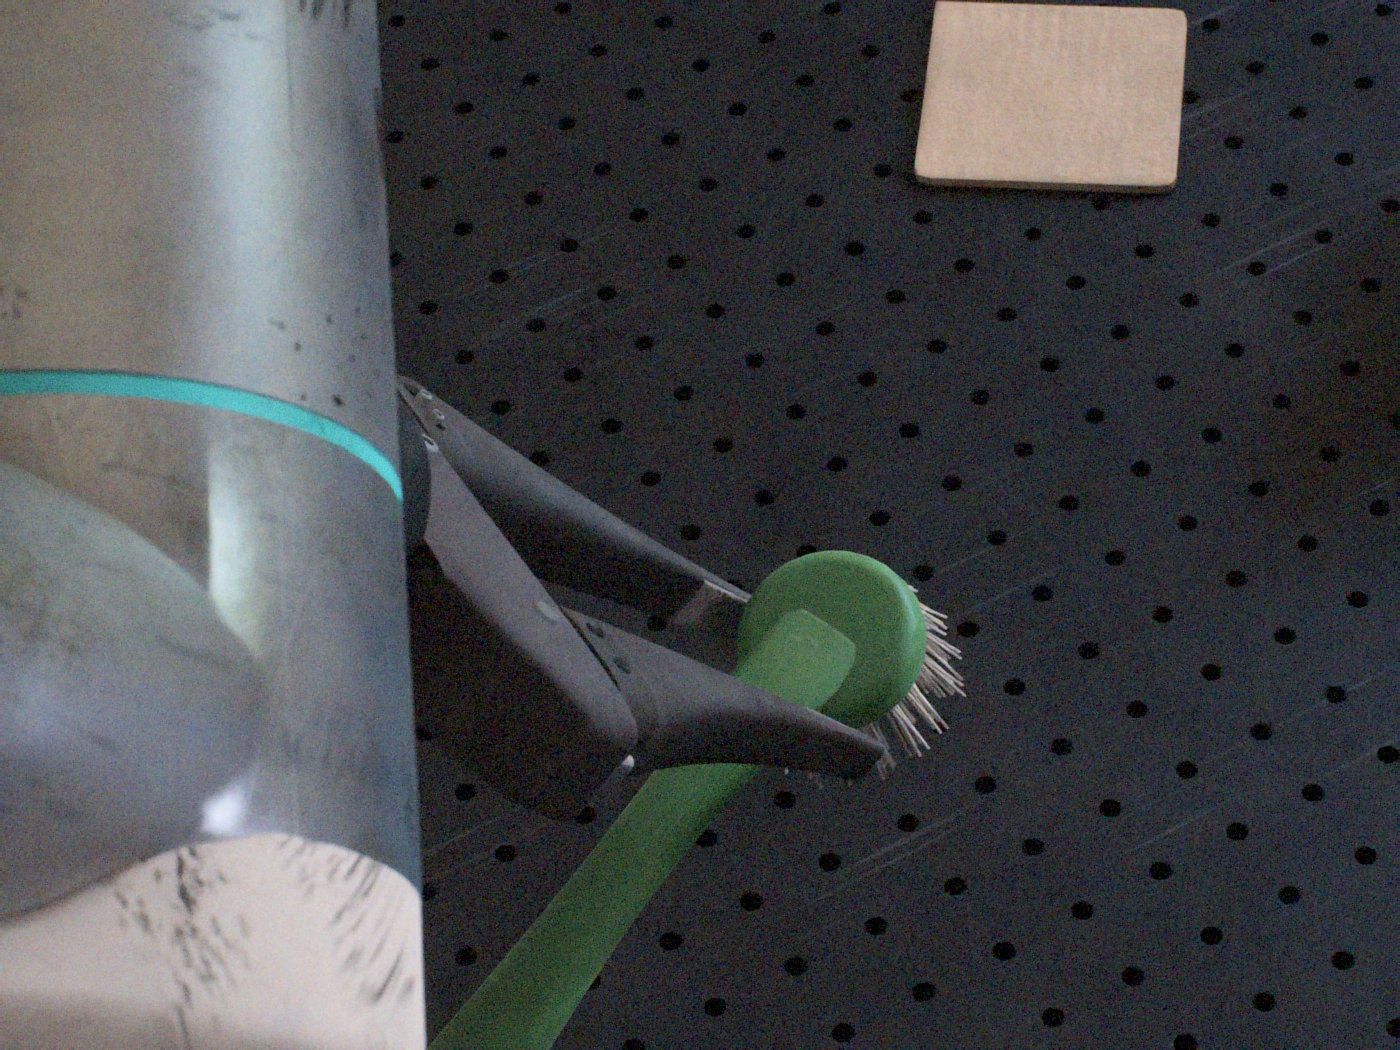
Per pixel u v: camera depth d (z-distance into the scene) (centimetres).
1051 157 125.6
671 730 77.5
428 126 129.1
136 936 48.5
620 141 128.0
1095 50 128.6
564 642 74.5
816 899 108.1
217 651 49.9
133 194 52.1
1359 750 110.0
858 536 116.4
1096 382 119.7
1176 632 113.2
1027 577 114.9
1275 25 129.3
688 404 120.3
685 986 106.5
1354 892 106.9
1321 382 119.0
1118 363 120.1
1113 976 105.7
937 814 109.6
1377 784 109.2
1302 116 127.0
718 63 130.0
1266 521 115.6
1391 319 120.5
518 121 128.9
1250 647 112.6
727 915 107.9
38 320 51.1
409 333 123.1
